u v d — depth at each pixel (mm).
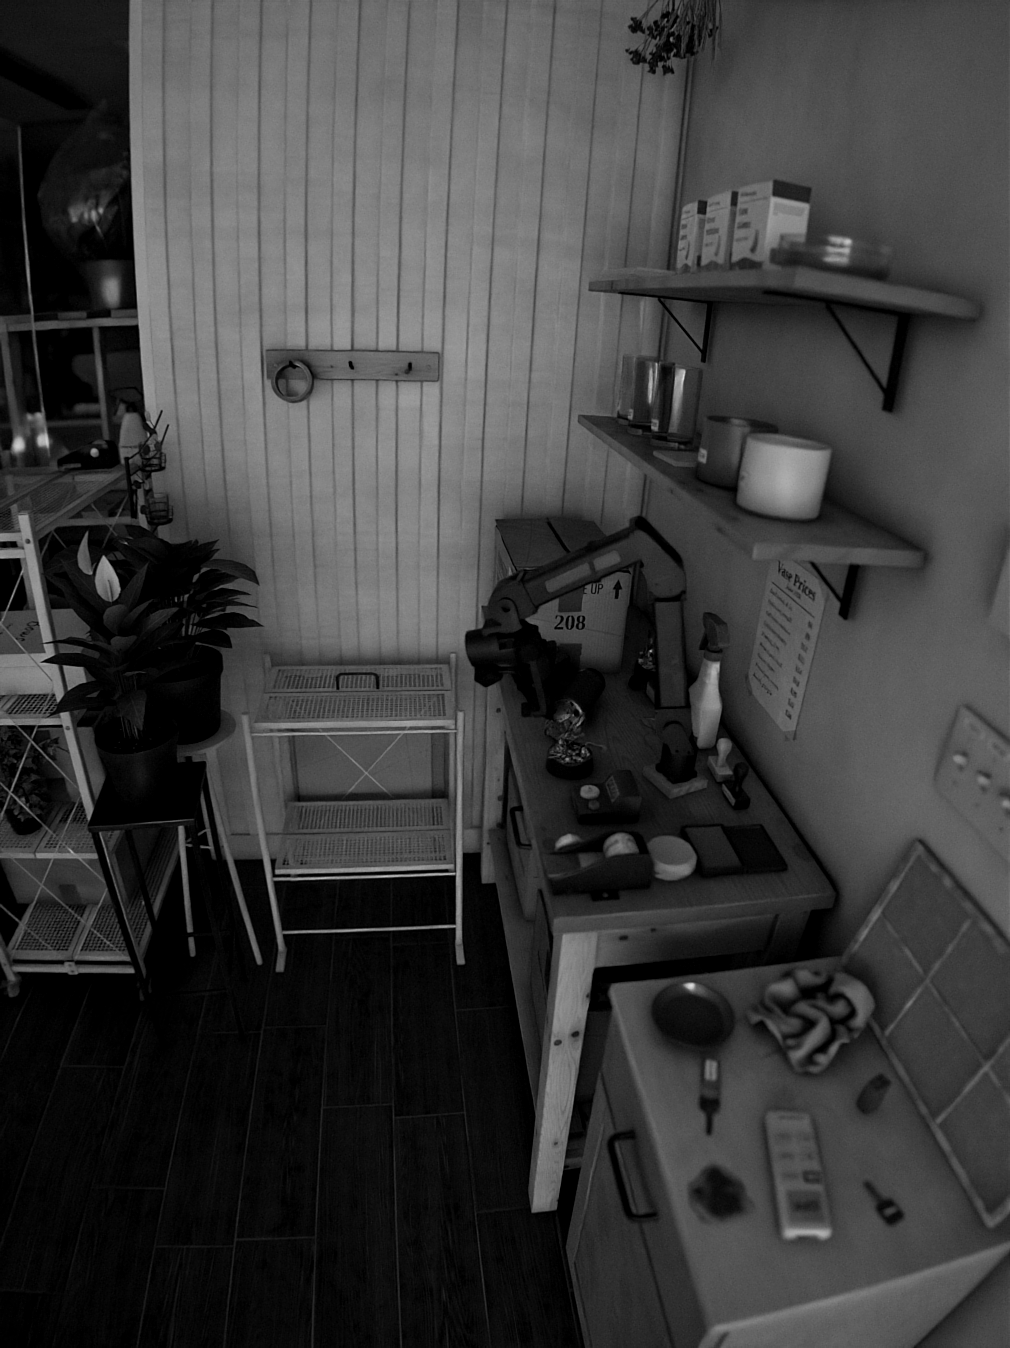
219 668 1660
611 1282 1005
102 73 3371
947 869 885
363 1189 1477
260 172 1545
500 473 1978
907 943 913
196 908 2169
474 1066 1791
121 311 1736
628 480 2038
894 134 898
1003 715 793
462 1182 1516
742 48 1315
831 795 1163
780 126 1204
